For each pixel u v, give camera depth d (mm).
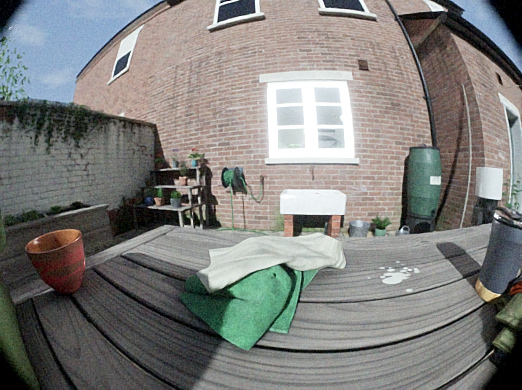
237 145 2516
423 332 81
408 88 1680
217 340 129
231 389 74
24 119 546
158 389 59
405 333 92
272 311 146
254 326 130
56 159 1127
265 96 2312
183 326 142
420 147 1431
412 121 1759
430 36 897
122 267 240
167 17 2551
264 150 2423
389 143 1932
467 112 812
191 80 2576
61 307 92
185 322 152
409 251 252
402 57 1581
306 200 1872
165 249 342
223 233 446
